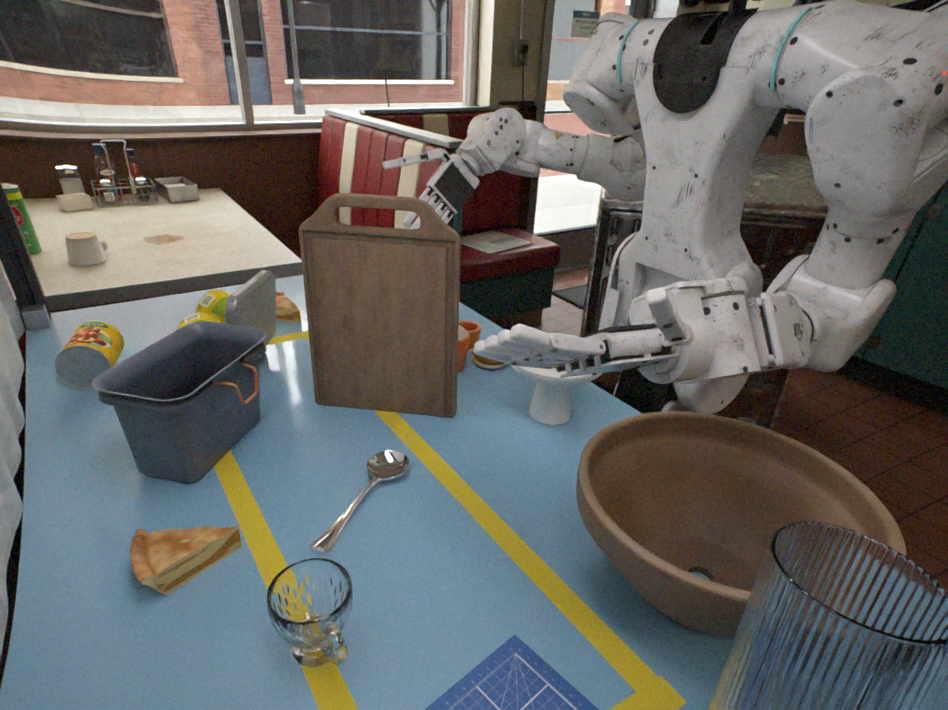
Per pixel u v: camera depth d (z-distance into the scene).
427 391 0.905
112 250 1.771
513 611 0.607
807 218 1.934
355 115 2.452
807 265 0.836
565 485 0.786
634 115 1.035
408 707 0.516
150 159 2.441
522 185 3.444
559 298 3.644
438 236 0.792
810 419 2.485
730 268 0.897
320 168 2.718
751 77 0.735
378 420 0.911
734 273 0.875
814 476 0.647
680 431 0.716
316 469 0.801
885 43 0.662
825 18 0.681
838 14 0.680
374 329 0.869
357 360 0.897
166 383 0.814
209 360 0.885
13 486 0.707
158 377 0.800
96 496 0.743
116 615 0.591
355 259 0.823
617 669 0.554
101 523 0.702
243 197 2.685
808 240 1.966
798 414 2.518
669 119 0.846
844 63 0.663
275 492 0.758
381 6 2.711
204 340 0.873
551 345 0.473
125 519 0.708
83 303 1.489
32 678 0.541
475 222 3.174
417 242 0.801
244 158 2.621
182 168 2.513
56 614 0.594
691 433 0.716
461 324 1.155
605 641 0.579
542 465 0.823
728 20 0.758
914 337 2.487
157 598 0.610
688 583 0.486
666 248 0.926
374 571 0.648
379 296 0.843
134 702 0.517
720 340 0.576
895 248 0.777
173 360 0.825
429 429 0.893
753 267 0.890
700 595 0.484
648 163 0.901
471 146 1.140
